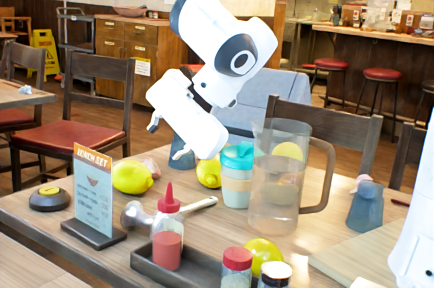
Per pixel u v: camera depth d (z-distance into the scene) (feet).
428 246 2.313
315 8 22.477
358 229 3.074
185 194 3.417
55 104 14.961
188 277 2.395
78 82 18.222
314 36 22.596
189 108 3.167
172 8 2.862
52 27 18.796
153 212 3.108
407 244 2.401
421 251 2.342
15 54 8.611
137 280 2.374
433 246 2.296
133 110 14.903
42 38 18.120
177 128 3.178
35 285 1.106
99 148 7.059
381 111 13.813
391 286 2.384
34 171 9.601
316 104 17.606
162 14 15.202
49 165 9.969
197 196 3.398
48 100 6.088
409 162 4.589
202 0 2.809
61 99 15.653
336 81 15.603
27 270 1.161
